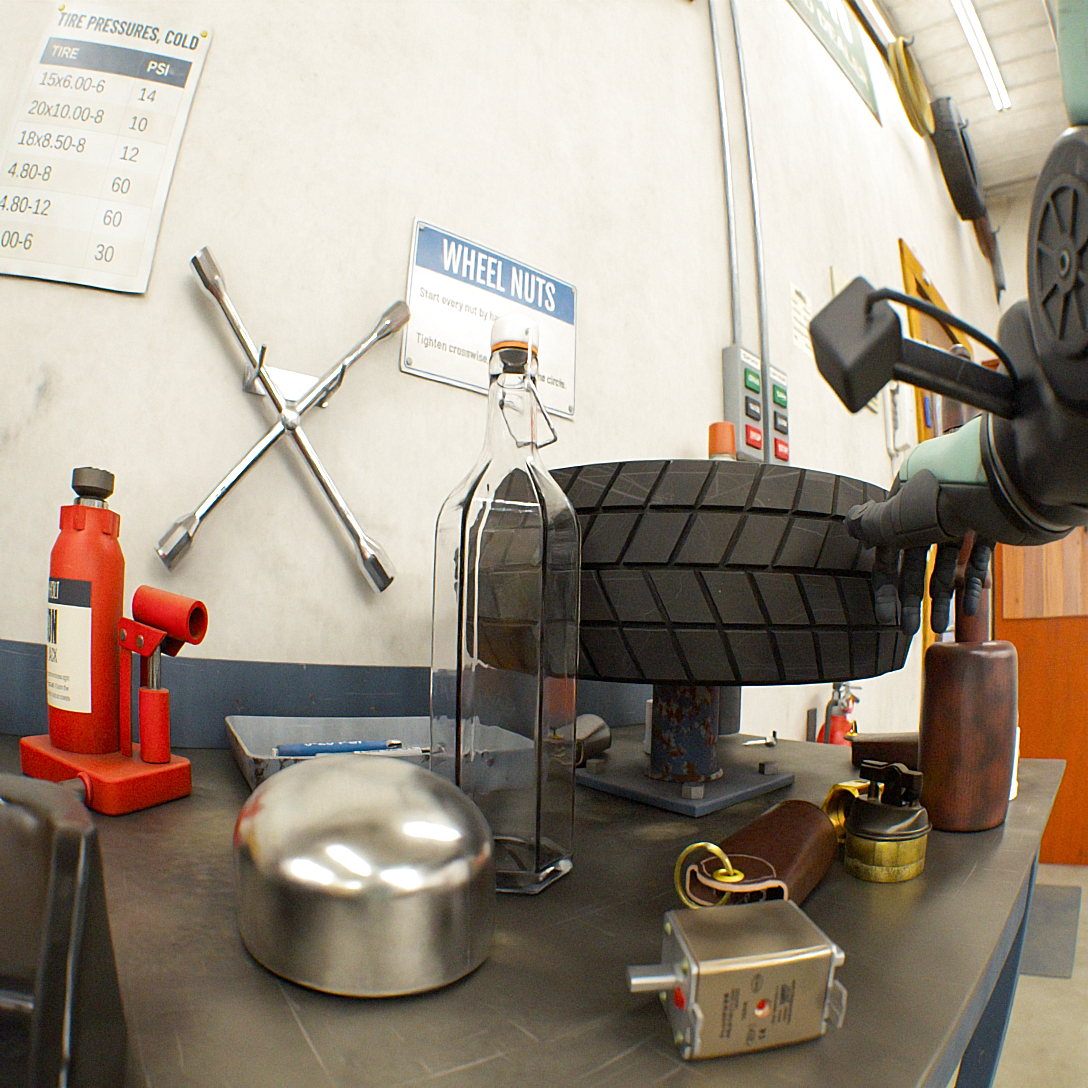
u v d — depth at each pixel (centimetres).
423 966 20.2
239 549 60.9
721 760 65.5
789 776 53.4
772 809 33.9
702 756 52.5
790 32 157.7
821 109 164.9
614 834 41.3
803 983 17.3
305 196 65.9
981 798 34.6
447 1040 18.0
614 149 100.6
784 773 53.9
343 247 69.3
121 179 50.5
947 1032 15.7
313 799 21.5
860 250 172.1
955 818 35.5
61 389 47.7
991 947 20.3
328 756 25.4
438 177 78.0
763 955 17.6
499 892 31.0
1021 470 18.1
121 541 52.3
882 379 18.2
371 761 24.9
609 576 37.7
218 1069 13.7
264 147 62.2
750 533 36.1
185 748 51.5
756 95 136.7
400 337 74.2
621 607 37.3
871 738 57.8
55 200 45.2
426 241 76.3
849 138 178.7
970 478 22.8
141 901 22.1
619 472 39.4
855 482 39.1
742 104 131.4
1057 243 13.2
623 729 86.2
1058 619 243.6
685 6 119.9
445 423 78.1
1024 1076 103.2
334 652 67.6
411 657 73.8
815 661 36.8
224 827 34.2
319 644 66.5
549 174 90.8
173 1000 16.2
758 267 126.6
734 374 114.4
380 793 22.4
